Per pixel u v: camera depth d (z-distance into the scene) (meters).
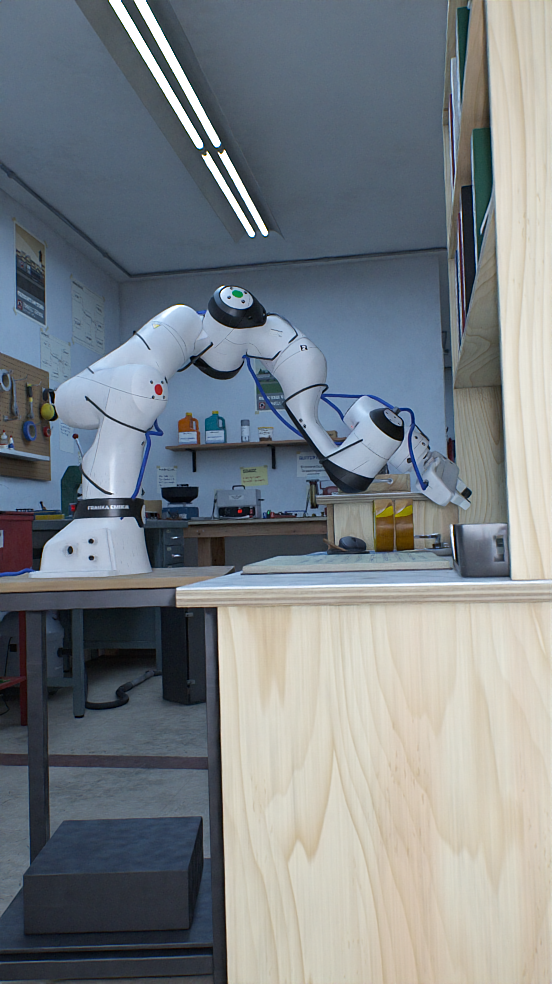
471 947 0.872
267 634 0.922
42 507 4.538
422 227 5.309
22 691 3.590
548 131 0.881
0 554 3.368
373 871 0.892
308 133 3.999
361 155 4.254
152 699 4.065
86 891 1.390
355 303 5.947
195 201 4.778
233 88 3.571
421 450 1.720
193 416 6.126
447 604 0.889
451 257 2.120
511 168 0.886
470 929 0.873
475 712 0.880
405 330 5.878
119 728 3.479
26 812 2.453
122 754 3.066
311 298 6.004
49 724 3.593
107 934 1.381
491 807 0.873
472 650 0.883
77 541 1.486
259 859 0.914
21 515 3.557
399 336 5.883
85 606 1.352
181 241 5.428
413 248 5.707
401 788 0.890
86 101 3.640
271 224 5.020
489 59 0.895
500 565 0.932
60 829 1.601
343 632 0.907
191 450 5.993
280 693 0.917
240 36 3.197
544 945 0.859
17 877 1.985
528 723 0.870
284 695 0.916
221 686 0.929
